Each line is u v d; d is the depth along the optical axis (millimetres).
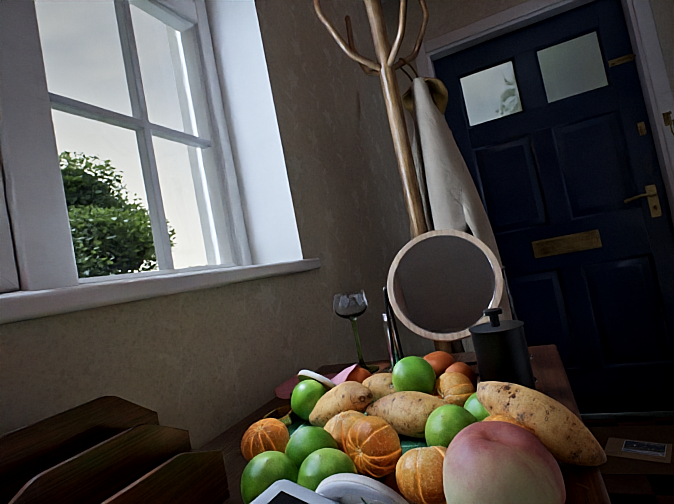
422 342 1889
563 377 569
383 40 1087
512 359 503
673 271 1905
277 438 467
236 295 758
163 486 351
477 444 282
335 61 1536
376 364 845
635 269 1968
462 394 478
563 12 2044
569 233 2071
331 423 452
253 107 1054
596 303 2043
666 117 1811
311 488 332
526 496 255
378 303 1449
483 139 2218
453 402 478
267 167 1044
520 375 503
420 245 714
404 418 451
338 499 269
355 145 1558
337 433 437
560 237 2085
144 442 389
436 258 697
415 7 2267
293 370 880
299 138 1128
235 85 1074
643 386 1968
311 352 964
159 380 571
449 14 2196
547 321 2129
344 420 449
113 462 358
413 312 683
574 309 2075
